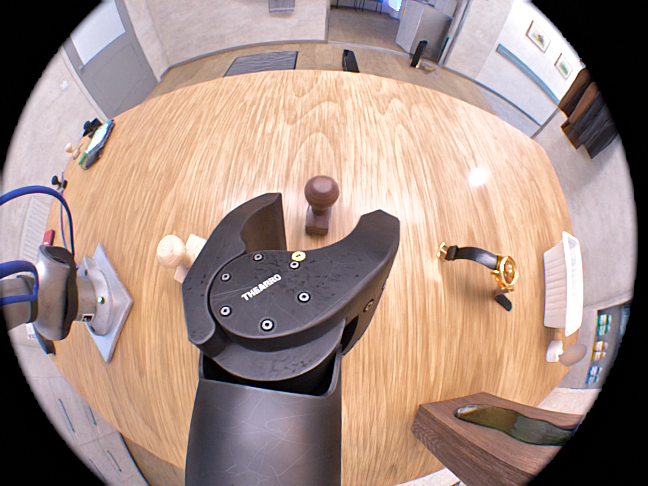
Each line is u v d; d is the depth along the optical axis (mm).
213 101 304
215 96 309
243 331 63
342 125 284
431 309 213
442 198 255
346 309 76
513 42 691
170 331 196
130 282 208
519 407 89
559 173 824
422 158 273
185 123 288
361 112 296
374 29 2052
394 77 1483
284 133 276
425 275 224
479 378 183
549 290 203
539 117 1591
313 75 328
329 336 75
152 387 169
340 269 85
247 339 63
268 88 313
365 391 186
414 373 191
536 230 251
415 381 188
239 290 76
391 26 2257
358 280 80
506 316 207
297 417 51
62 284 100
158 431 143
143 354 182
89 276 171
